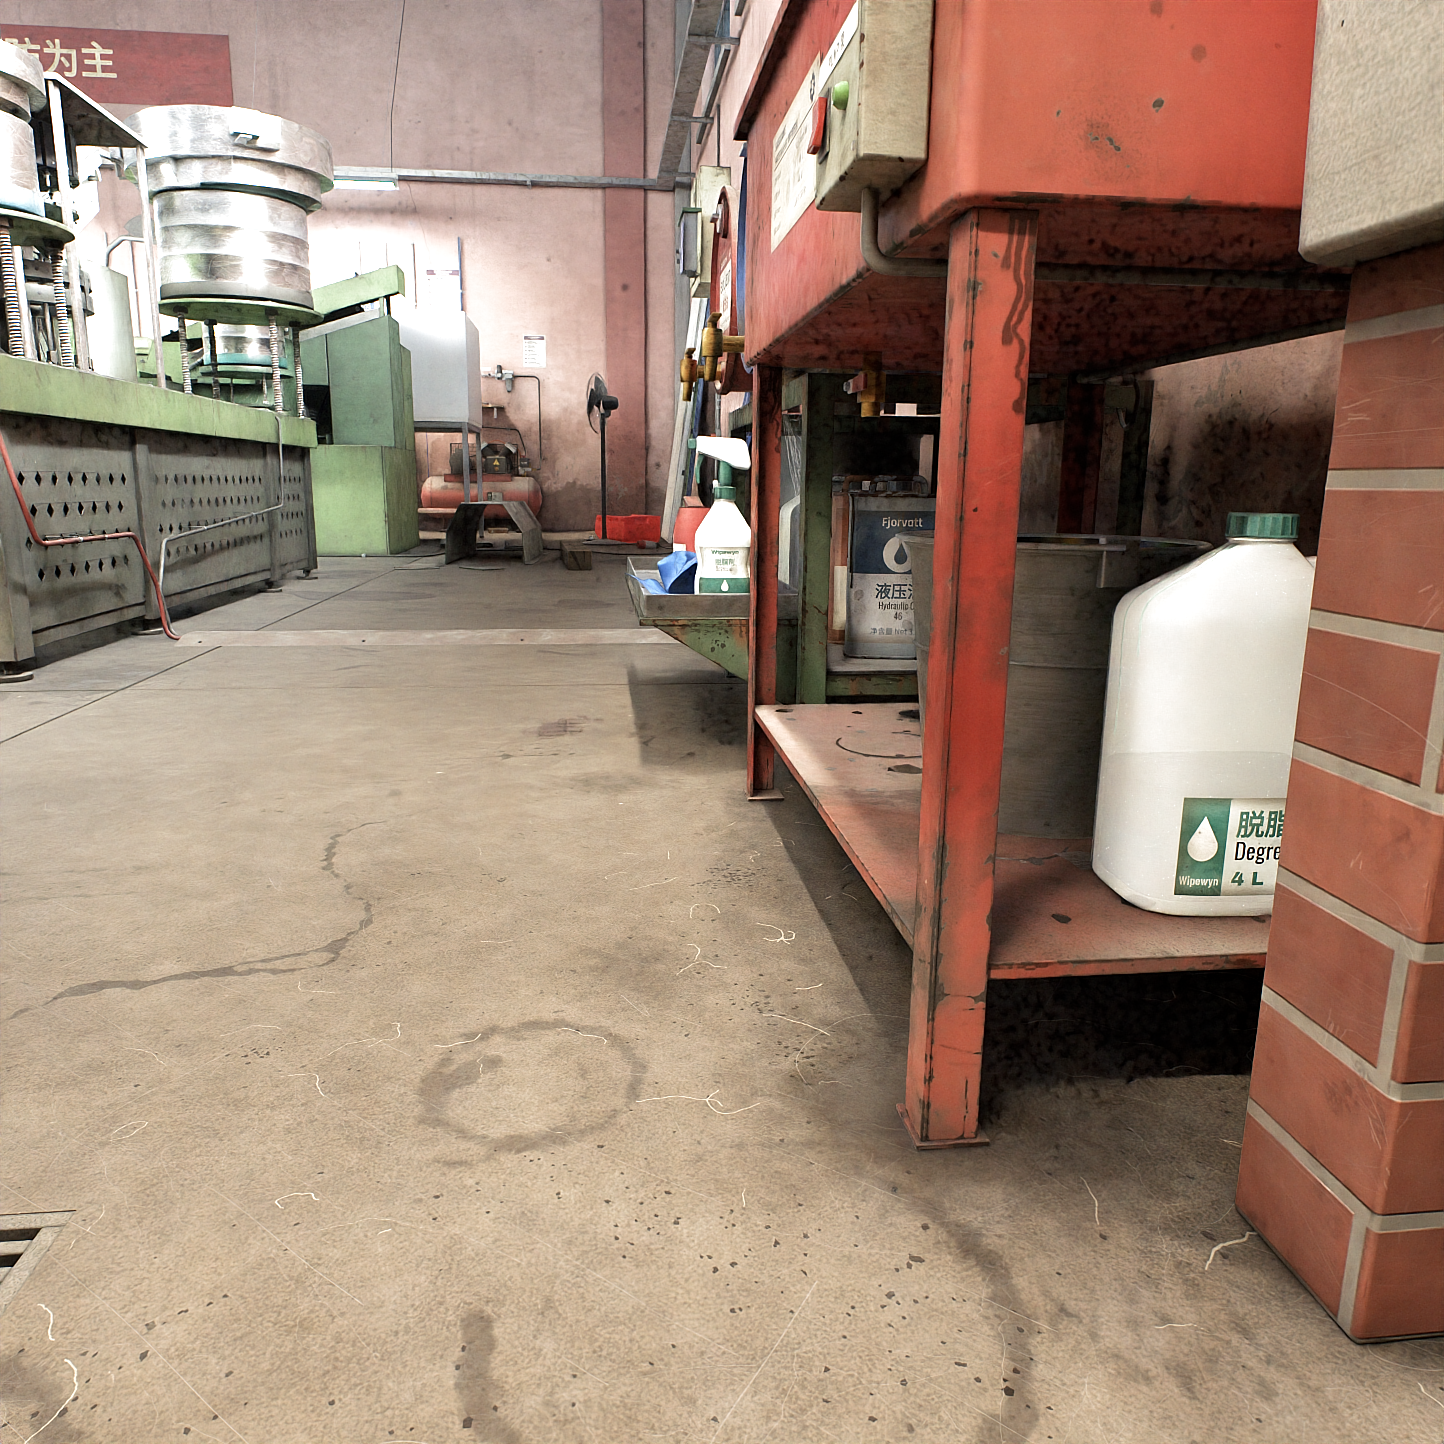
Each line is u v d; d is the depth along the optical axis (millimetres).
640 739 1911
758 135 1311
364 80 9011
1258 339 1056
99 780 1618
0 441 2235
